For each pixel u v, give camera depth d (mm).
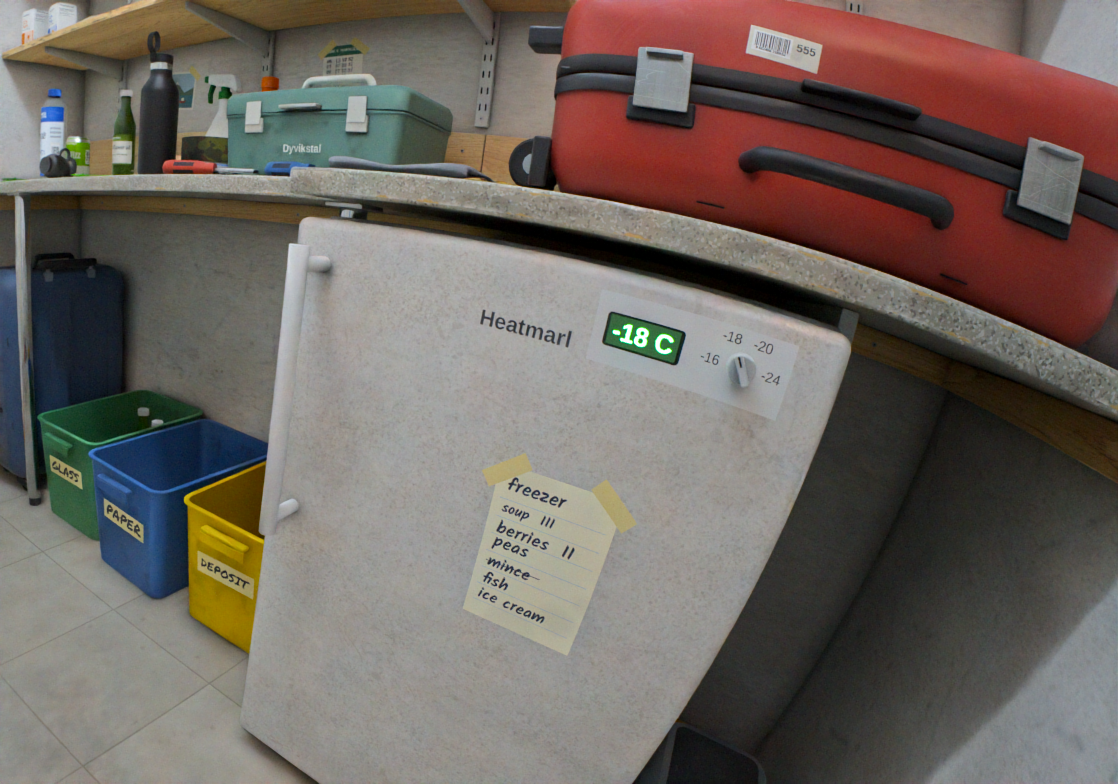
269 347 1467
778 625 783
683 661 448
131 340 1847
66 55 1381
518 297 485
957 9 316
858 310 328
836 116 272
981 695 284
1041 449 274
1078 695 163
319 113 869
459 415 561
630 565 471
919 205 228
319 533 735
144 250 1689
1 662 1125
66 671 1122
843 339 301
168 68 936
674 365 403
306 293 648
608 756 521
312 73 1143
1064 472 234
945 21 337
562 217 429
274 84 1132
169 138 984
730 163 350
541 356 485
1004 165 181
